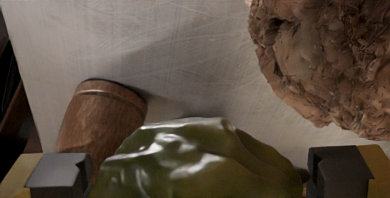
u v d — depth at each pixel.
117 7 0.236
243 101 0.280
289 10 0.120
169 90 0.287
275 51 0.128
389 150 0.291
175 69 0.268
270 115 0.286
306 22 0.118
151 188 0.097
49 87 0.312
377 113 0.123
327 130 0.287
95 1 0.236
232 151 0.102
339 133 0.287
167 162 0.098
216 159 0.098
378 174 0.103
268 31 0.135
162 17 0.235
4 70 1.863
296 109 0.147
